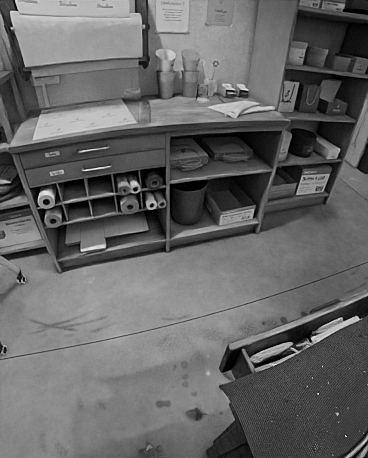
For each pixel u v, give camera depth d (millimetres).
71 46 1118
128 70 1556
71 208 1539
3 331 1325
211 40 1574
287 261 1854
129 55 1236
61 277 1649
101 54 1188
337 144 2101
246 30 1585
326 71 1503
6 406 1050
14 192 1489
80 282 1632
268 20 1414
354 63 1572
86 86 1536
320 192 2332
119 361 1280
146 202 1536
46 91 1459
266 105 1674
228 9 1463
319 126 2251
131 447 983
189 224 1896
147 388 1188
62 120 1289
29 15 1008
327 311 627
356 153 2997
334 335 510
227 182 2203
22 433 981
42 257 1762
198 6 1410
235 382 449
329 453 342
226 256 1866
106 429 1029
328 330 646
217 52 1641
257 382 432
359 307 713
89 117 1315
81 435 999
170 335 1411
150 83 1659
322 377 428
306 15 1491
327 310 630
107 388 1170
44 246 1737
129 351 1326
